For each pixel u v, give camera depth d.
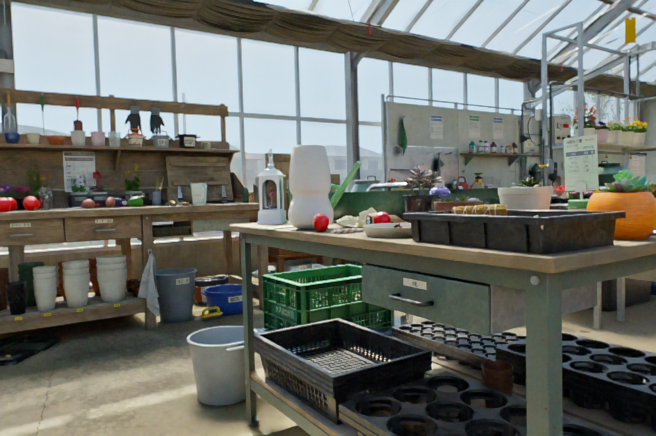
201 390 2.038
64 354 2.749
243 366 2.043
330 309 2.182
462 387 1.450
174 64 4.169
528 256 0.779
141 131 3.774
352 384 1.386
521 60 5.748
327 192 1.462
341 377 1.365
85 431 1.828
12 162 3.418
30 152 3.475
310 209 1.422
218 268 4.415
